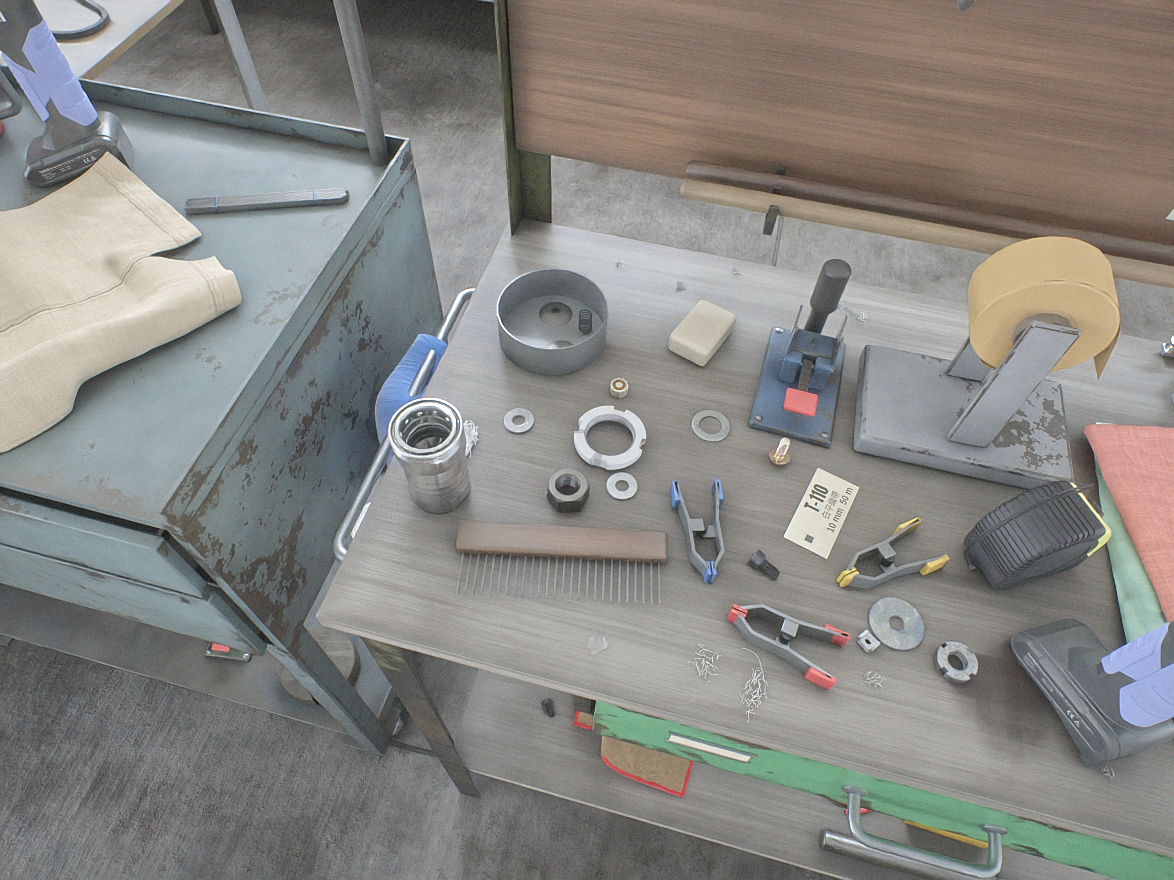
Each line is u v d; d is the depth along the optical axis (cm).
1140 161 57.5
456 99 231.1
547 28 61.0
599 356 68.6
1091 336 51.5
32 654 131.6
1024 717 51.2
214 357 61.0
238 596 62.5
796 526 59.1
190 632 71.7
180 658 112.9
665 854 116.5
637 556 56.2
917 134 60.2
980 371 64.1
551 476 59.1
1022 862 97.6
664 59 60.6
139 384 59.2
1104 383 68.3
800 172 65.5
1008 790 48.6
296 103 227.8
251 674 111.8
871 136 61.3
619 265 75.5
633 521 59.1
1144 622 53.5
